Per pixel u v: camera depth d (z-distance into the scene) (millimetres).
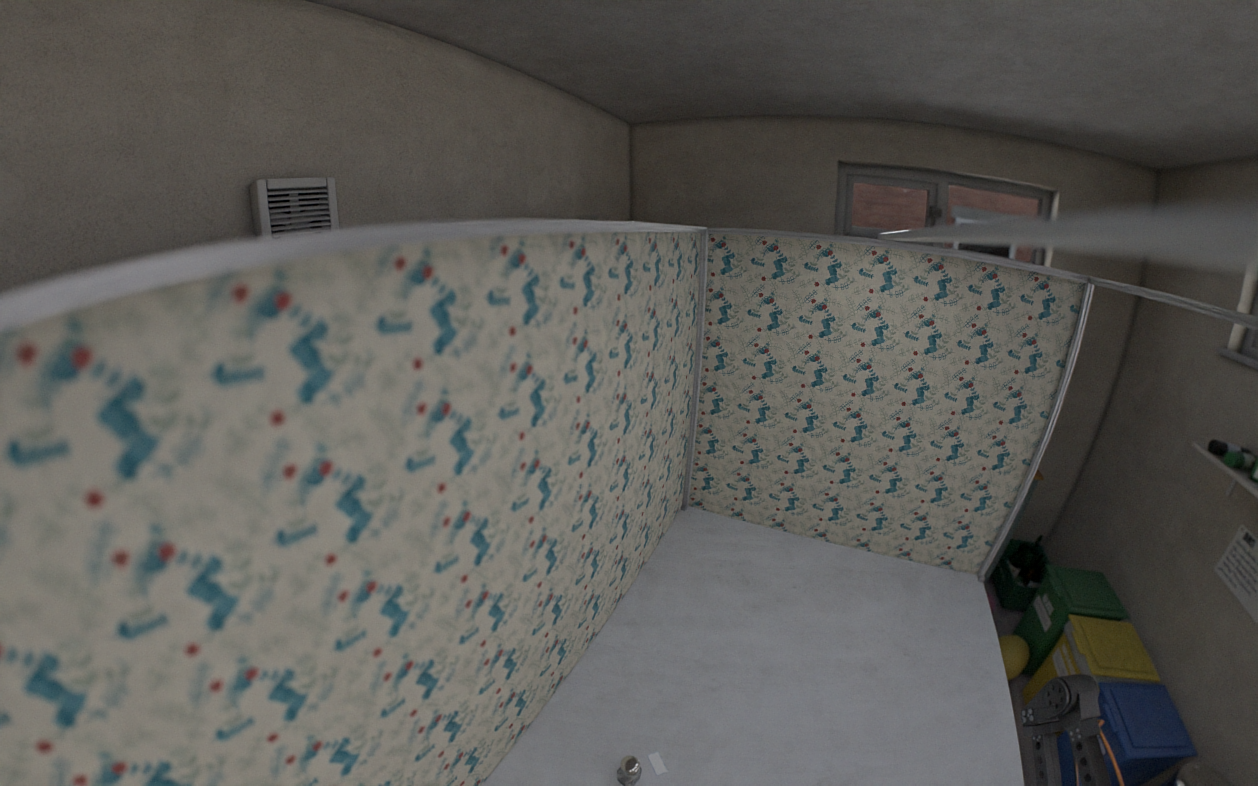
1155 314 1029
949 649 847
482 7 855
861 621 1007
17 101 250
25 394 133
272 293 282
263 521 300
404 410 426
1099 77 568
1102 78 564
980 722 630
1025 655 1168
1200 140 506
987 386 925
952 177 1578
